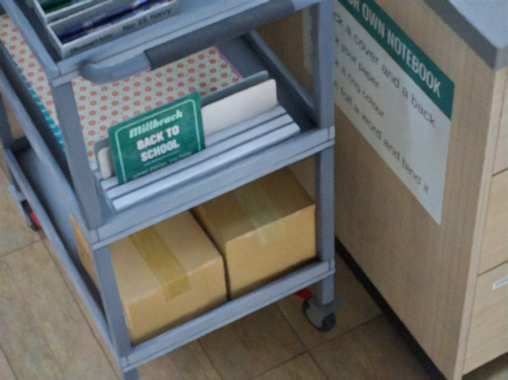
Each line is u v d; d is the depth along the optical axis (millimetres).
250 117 1852
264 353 2236
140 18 1532
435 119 1704
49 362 2248
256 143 1813
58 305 2334
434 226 1856
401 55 1721
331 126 1836
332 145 1870
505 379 2169
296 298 2315
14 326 2307
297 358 2225
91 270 2080
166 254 1981
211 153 1805
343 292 2318
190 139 1783
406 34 1680
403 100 1776
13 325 2308
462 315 1894
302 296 2233
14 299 2350
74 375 2226
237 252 1982
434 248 1889
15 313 2327
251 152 1810
